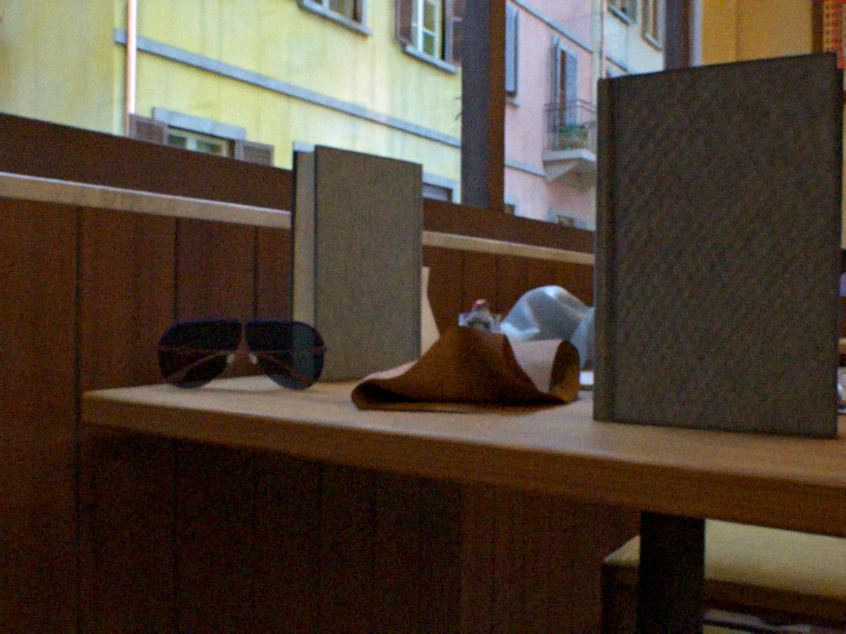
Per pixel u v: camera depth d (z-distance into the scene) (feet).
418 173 2.826
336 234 2.557
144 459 2.605
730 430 1.612
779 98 1.564
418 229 2.830
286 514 3.150
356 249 2.618
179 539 2.724
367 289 2.655
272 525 3.088
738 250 1.602
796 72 1.550
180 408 1.979
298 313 2.596
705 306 1.633
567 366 2.279
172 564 2.701
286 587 3.155
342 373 2.585
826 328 1.531
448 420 1.739
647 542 2.504
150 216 2.609
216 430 1.906
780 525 1.222
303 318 2.582
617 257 1.722
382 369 2.709
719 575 3.543
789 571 3.616
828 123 1.526
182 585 2.736
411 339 2.804
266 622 3.068
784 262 1.563
